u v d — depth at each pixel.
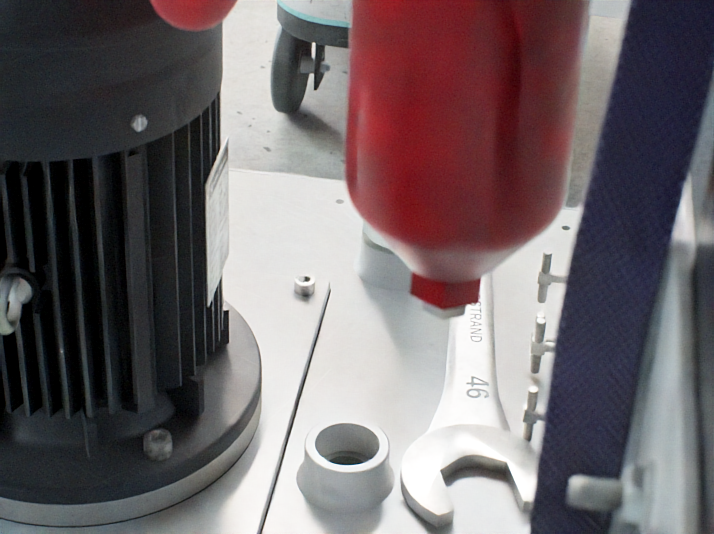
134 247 0.894
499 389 1.106
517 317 1.178
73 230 0.865
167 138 0.870
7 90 0.814
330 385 1.101
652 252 0.480
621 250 0.481
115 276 0.910
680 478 0.393
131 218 0.882
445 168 0.580
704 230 0.452
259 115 2.847
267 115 2.848
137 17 0.817
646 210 0.475
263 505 0.983
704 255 0.445
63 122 0.824
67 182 0.869
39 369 0.943
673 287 0.471
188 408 0.996
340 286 1.201
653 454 0.469
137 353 0.937
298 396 1.084
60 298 0.891
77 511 0.950
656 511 0.439
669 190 0.472
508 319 1.175
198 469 0.978
